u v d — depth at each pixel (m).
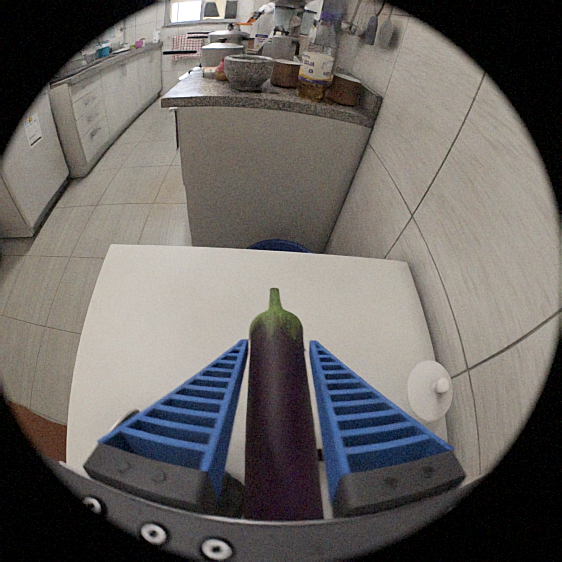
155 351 0.305
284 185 0.752
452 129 0.301
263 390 0.127
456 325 0.320
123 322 0.318
